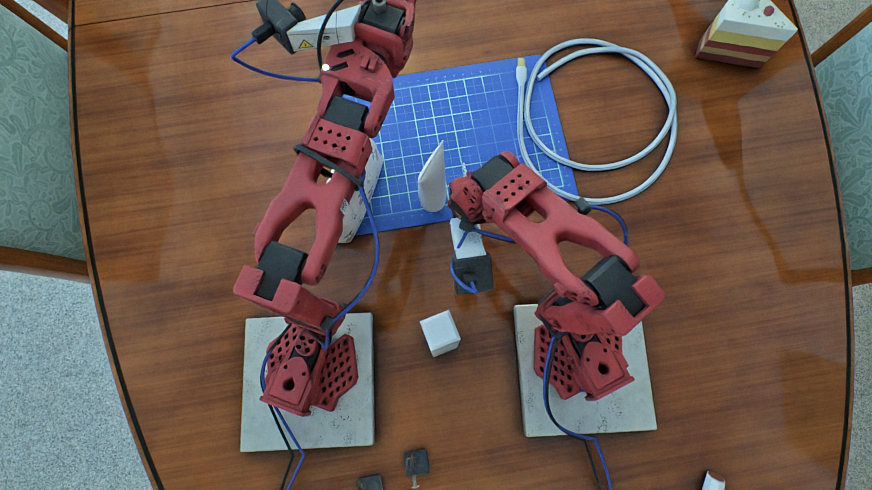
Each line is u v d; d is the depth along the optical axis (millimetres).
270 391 575
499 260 702
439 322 555
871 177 837
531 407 639
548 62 777
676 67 775
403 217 715
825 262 702
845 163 874
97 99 762
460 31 790
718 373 666
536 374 648
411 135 745
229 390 661
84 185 729
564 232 457
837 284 694
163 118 754
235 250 706
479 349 673
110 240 709
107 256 704
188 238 710
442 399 658
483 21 794
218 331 679
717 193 726
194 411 655
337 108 463
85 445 1350
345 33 465
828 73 881
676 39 787
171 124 752
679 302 688
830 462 640
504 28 791
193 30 791
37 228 776
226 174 733
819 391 660
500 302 688
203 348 674
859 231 871
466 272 520
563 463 639
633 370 650
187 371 667
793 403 657
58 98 840
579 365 594
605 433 648
